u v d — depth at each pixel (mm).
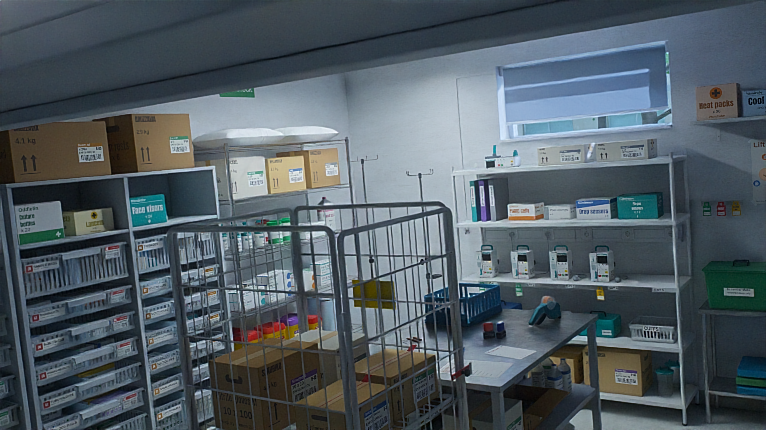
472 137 5778
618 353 4898
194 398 2689
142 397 4118
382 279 6464
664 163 4954
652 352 5154
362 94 6351
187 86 449
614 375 4932
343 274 2168
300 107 5937
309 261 5985
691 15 4746
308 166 5328
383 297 2981
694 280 4931
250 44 355
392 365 2690
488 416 3149
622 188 5139
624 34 5006
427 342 3697
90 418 3875
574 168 4873
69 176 3757
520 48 5456
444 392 3762
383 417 2483
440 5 298
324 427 2358
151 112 4717
